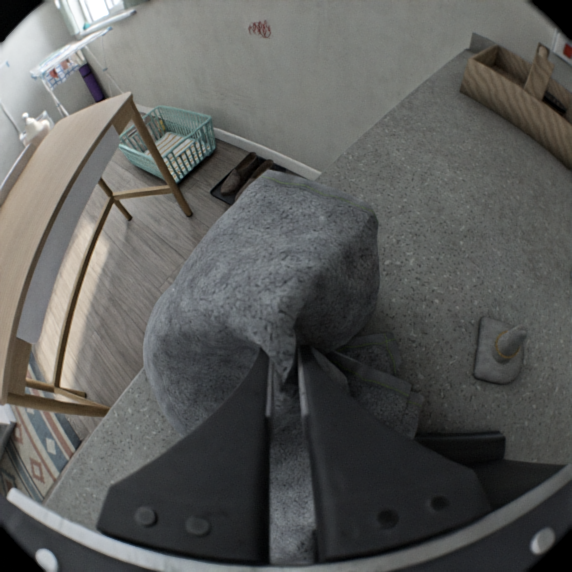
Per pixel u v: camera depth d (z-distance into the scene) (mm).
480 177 256
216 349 130
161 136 1787
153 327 152
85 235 1479
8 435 954
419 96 325
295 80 958
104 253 1400
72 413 603
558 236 219
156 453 177
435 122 297
